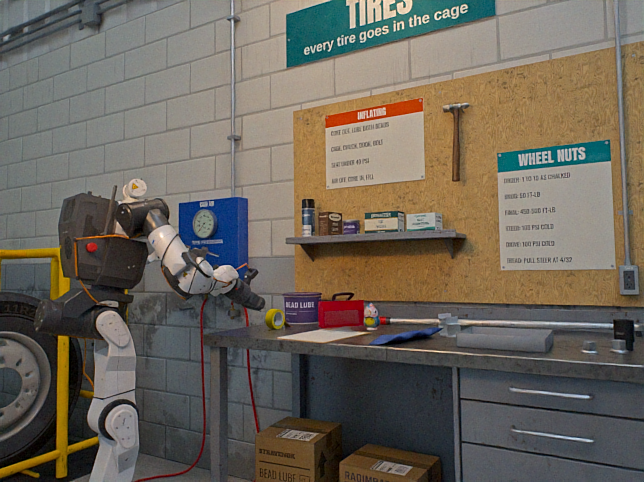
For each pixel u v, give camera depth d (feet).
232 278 6.138
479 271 7.028
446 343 5.513
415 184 7.550
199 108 9.937
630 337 4.875
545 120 6.677
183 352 9.894
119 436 5.719
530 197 6.724
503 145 6.934
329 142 8.319
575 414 4.527
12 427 9.314
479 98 7.124
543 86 6.706
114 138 11.202
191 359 9.779
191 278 5.400
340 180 8.187
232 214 9.021
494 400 4.880
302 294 7.588
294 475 6.596
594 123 6.386
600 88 6.368
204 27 9.963
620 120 6.173
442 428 7.173
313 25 8.635
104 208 5.727
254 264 9.102
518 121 6.848
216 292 6.285
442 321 6.152
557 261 6.529
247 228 9.163
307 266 8.447
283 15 8.999
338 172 8.211
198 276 5.402
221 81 9.675
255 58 9.282
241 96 9.412
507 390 4.824
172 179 10.234
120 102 11.145
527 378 4.739
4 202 13.353
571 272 6.449
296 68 8.819
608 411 4.399
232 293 6.365
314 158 8.463
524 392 4.623
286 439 6.665
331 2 8.472
